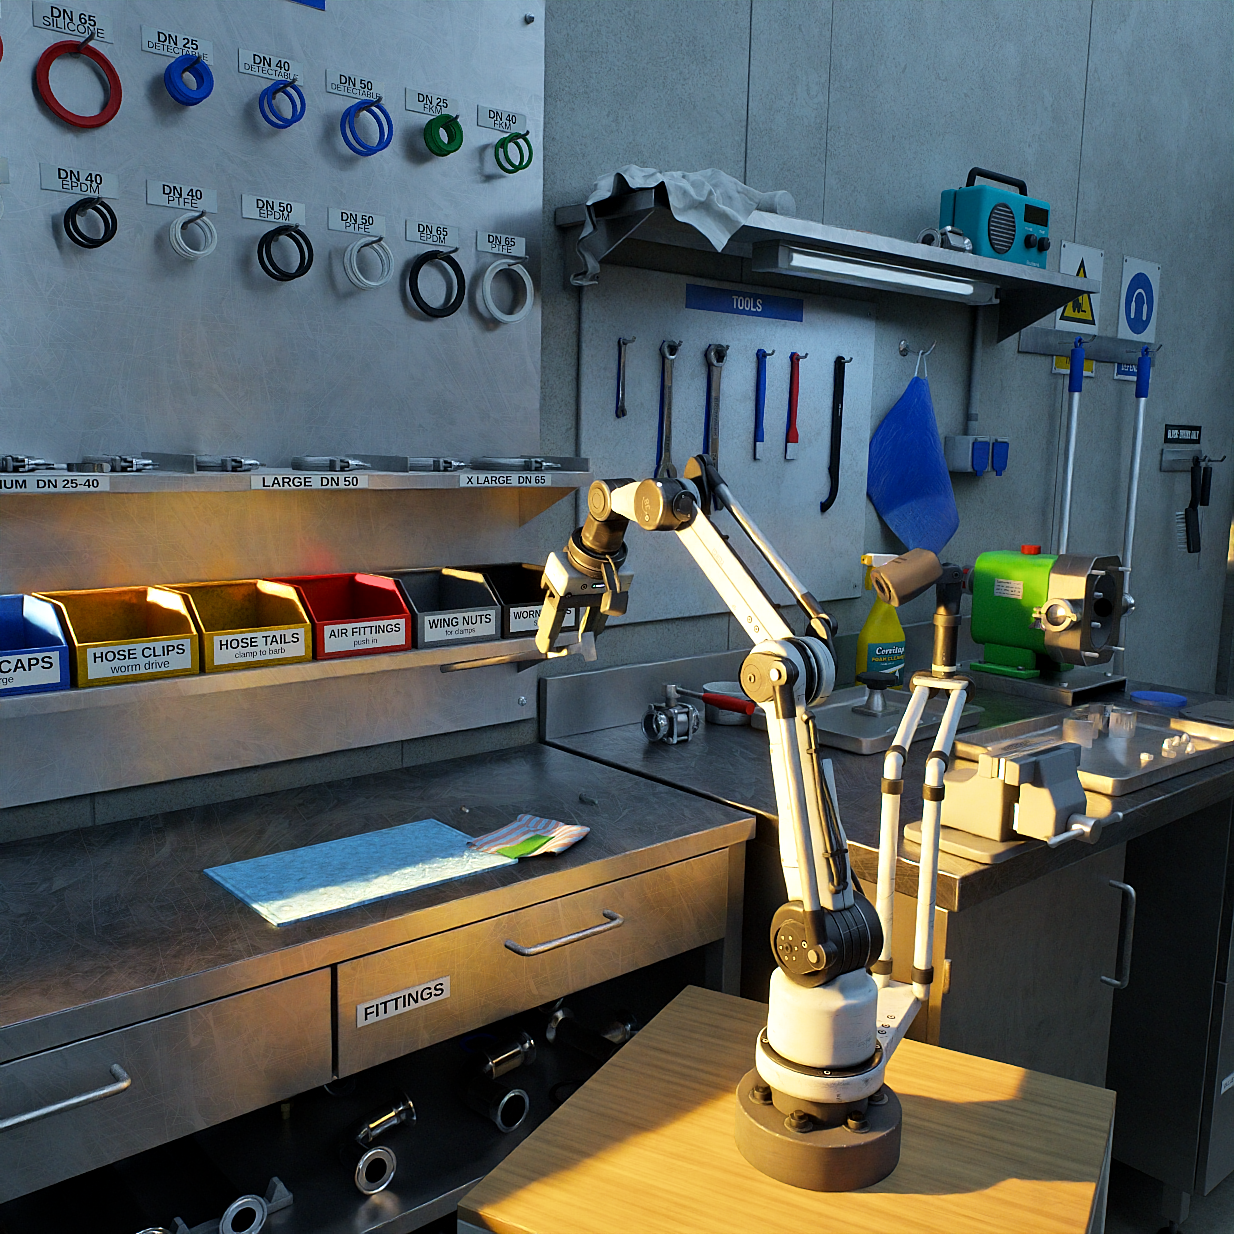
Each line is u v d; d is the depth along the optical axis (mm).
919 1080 1281
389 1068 1565
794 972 1103
